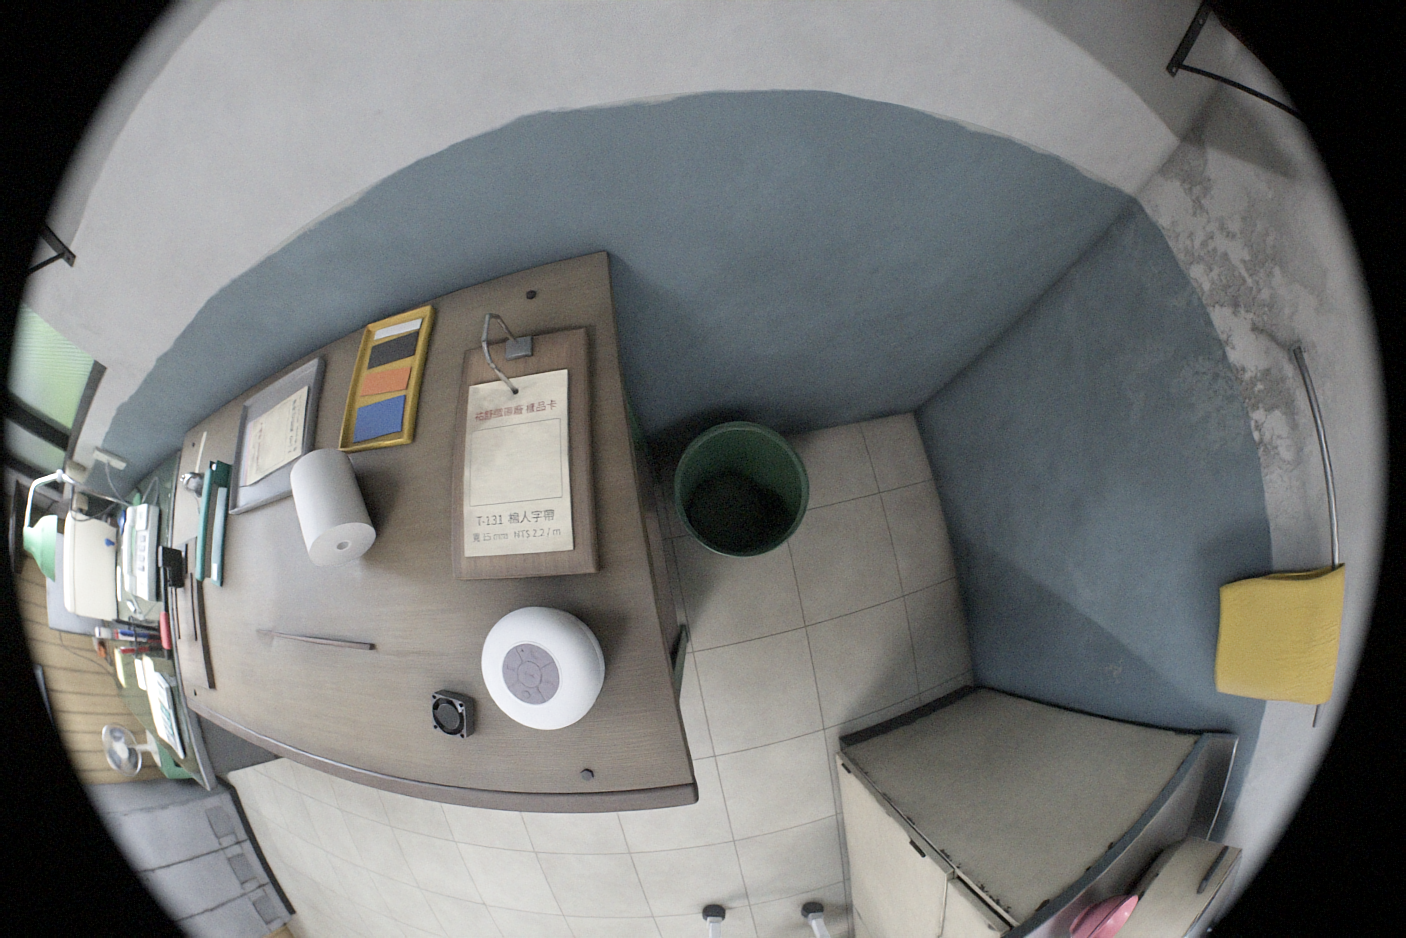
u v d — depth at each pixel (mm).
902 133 266
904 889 384
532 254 355
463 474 290
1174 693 256
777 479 913
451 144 212
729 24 170
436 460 310
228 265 178
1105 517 483
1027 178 296
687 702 924
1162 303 291
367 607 271
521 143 235
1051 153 250
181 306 163
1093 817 212
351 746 229
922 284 513
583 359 318
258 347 294
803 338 627
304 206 189
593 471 308
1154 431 358
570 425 302
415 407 320
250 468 298
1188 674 237
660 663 269
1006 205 346
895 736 780
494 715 253
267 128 105
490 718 252
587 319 347
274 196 160
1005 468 772
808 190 338
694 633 975
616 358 336
